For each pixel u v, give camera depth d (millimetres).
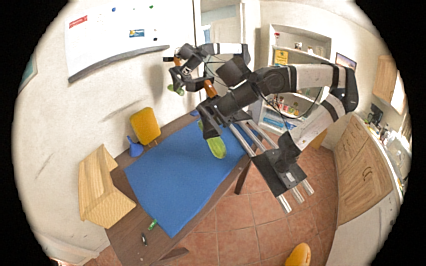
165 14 338
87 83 257
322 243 437
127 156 514
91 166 277
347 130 935
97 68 259
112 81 364
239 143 556
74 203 279
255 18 923
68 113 218
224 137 599
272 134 1819
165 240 239
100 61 236
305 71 157
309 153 1410
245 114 739
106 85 347
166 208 323
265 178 370
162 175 428
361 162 479
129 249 187
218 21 1414
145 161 486
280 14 754
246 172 787
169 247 223
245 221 857
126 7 157
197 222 292
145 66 467
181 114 844
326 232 507
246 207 965
